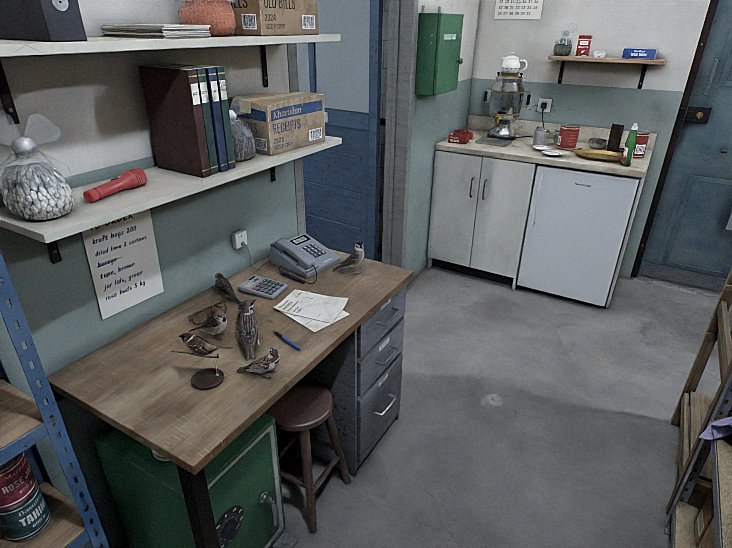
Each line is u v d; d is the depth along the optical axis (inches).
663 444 82.94
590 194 111.18
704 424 63.42
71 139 47.51
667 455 80.83
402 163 113.57
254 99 60.65
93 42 37.90
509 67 121.51
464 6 120.16
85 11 45.79
